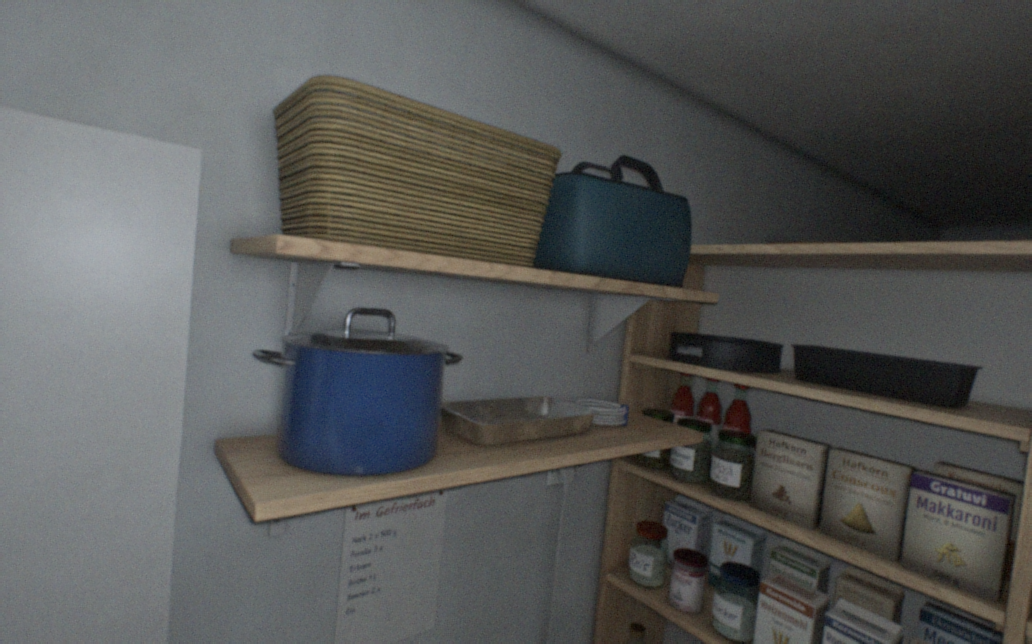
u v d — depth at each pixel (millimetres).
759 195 1739
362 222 691
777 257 1153
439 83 994
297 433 721
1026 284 1008
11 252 546
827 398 996
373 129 676
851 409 1227
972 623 1001
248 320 830
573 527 1332
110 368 605
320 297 895
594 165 1129
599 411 1120
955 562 856
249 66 799
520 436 949
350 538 965
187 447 794
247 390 838
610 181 967
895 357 1063
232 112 791
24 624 579
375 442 717
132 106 718
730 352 1199
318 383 708
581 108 1221
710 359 1216
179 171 629
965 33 1038
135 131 722
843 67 1223
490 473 812
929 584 862
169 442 647
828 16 1025
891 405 916
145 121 728
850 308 1240
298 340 738
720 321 1495
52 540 587
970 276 1073
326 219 674
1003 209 2423
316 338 744
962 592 841
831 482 1014
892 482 937
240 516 848
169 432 646
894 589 1097
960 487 856
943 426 1094
